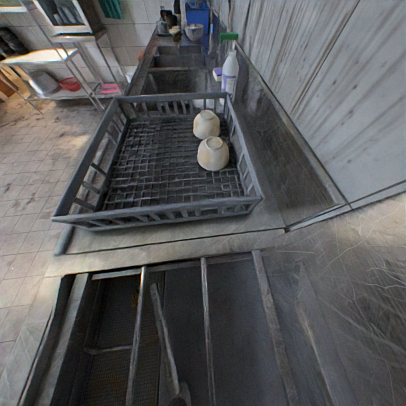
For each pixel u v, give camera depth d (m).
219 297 0.346
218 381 0.276
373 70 0.159
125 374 0.297
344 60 0.189
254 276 0.370
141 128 0.501
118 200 0.364
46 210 1.243
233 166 0.414
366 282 0.135
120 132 0.461
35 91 1.794
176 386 0.244
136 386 0.289
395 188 0.150
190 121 0.550
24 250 1.069
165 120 0.539
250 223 0.337
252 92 0.461
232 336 0.310
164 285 0.365
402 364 0.113
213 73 0.771
